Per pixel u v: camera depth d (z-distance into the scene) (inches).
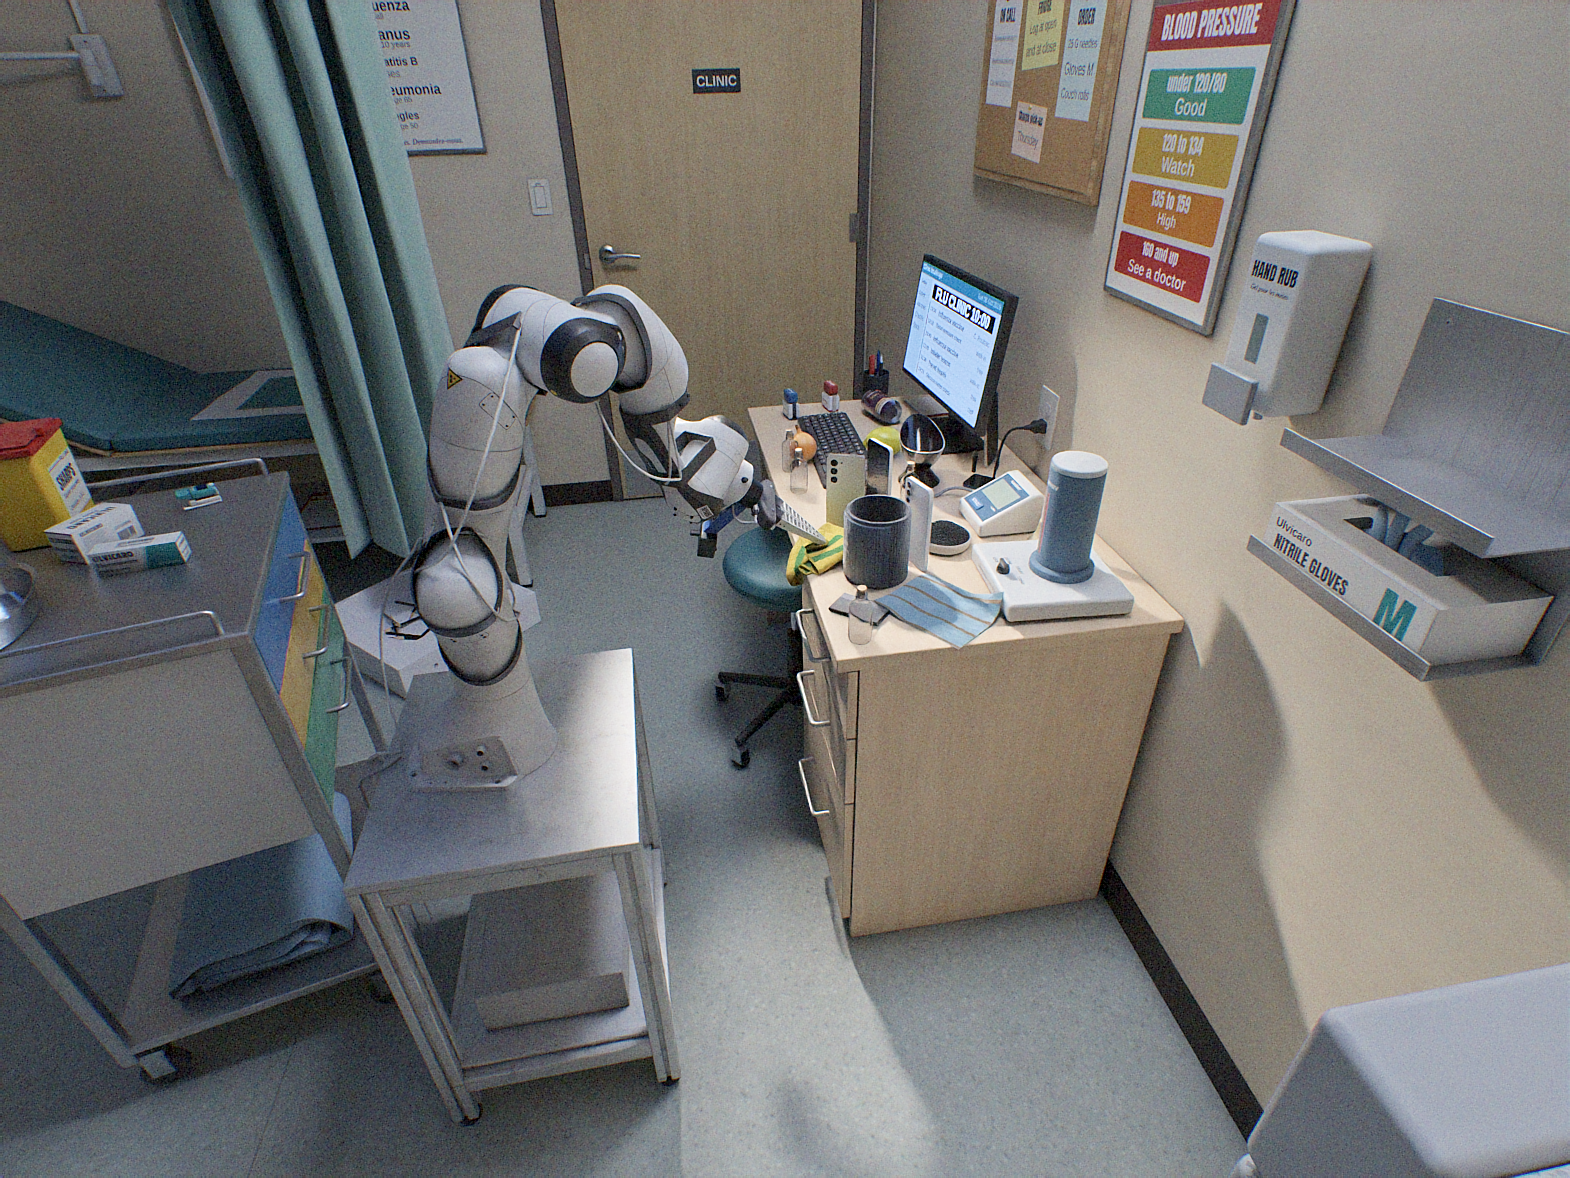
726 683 91.13
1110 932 66.79
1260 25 41.85
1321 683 43.16
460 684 45.39
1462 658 31.86
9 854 44.95
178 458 97.81
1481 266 32.53
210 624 44.78
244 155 77.19
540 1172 52.87
